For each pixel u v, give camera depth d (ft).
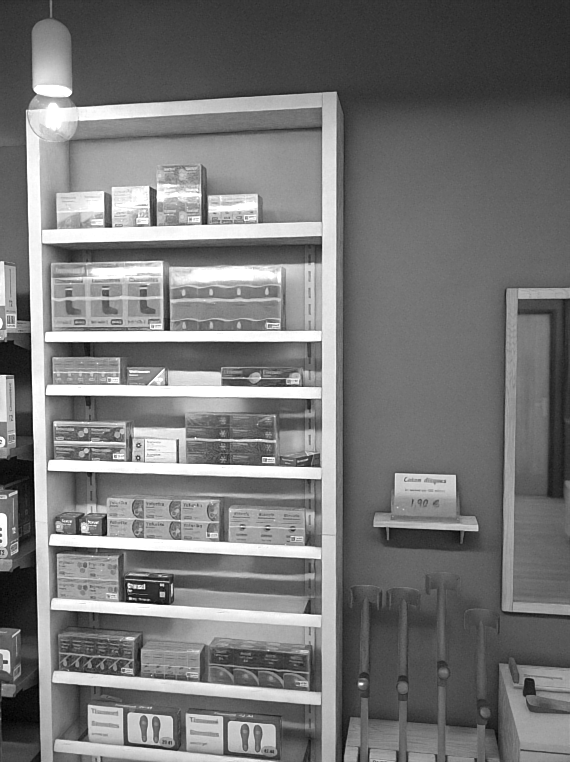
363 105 7.116
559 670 6.961
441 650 6.776
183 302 6.949
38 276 7.069
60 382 7.212
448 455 7.175
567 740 5.832
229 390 6.834
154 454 7.091
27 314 7.760
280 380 6.855
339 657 7.155
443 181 7.029
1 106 7.764
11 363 7.825
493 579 7.171
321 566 7.395
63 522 7.287
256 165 7.266
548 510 7.004
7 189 7.714
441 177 7.030
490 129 6.926
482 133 6.941
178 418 7.563
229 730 7.144
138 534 7.170
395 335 7.194
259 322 6.845
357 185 7.171
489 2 6.860
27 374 7.801
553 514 6.999
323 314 6.614
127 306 7.035
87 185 7.582
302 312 7.274
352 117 7.141
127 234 6.902
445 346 7.118
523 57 6.837
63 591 7.341
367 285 7.212
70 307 7.148
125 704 7.384
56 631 7.410
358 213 7.186
